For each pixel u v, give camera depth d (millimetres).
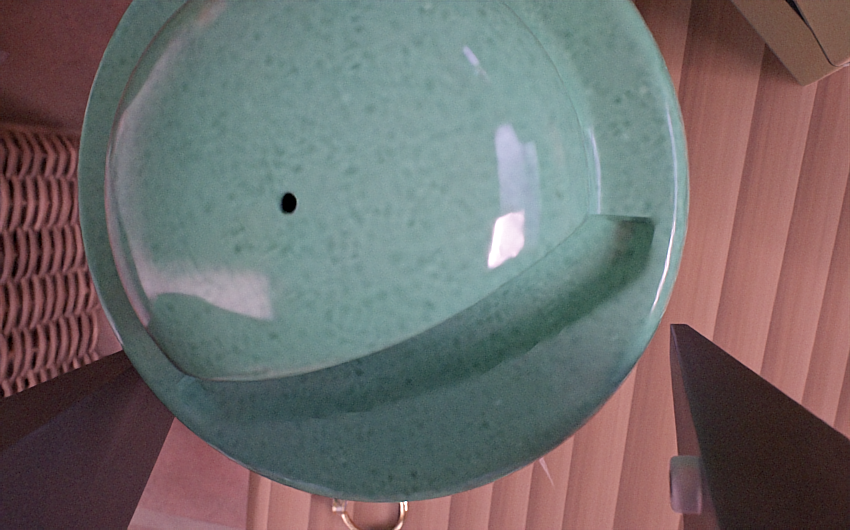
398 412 103
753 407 88
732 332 213
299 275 79
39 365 741
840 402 210
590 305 97
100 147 108
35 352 746
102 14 822
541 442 100
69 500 105
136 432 121
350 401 106
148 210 84
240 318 82
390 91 77
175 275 84
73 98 840
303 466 107
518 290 101
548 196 81
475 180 77
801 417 85
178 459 862
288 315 80
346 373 107
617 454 223
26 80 849
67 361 788
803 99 203
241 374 86
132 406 120
